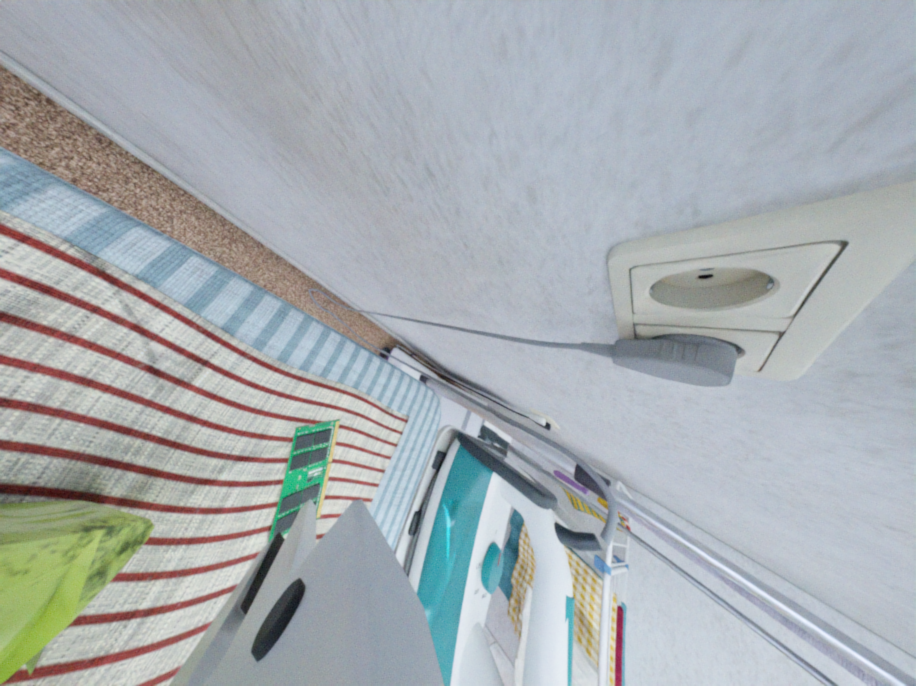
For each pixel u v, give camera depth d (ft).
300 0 0.505
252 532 0.527
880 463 0.830
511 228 0.627
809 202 0.403
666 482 2.420
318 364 0.556
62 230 0.364
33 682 0.418
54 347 0.368
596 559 2.982
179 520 0.459
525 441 2.043
